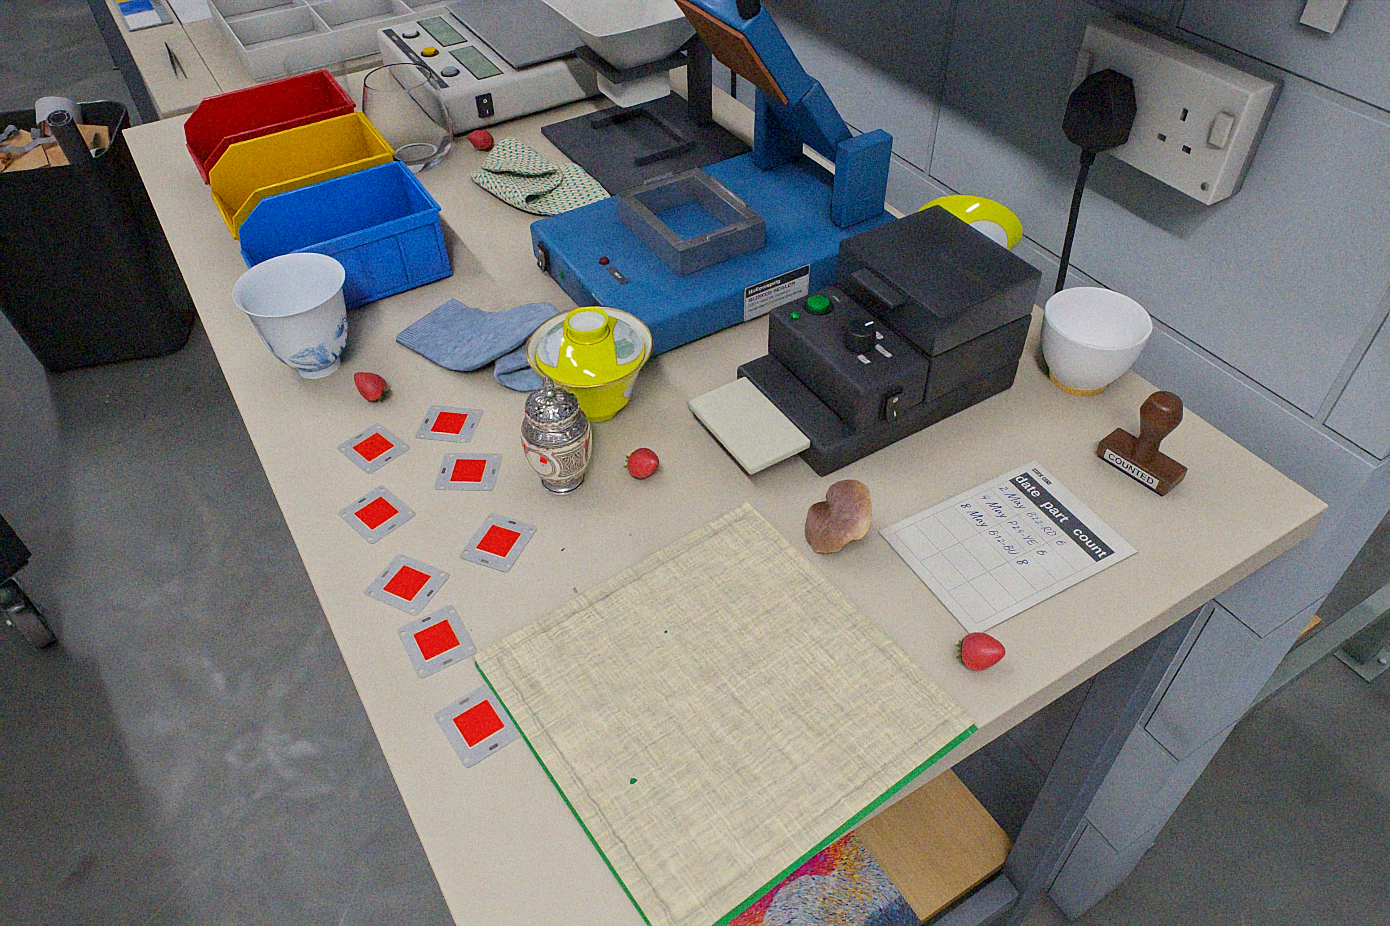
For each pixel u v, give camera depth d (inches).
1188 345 32.70
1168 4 28.77
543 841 22.00
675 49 40.96
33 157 77.75
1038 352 33.75
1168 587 26.61
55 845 57.80
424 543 28.23
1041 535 27.91
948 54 36.99
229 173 39.70
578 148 43.98
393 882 55.88
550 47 46.07
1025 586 26.66
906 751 23.26
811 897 47.13
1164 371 33.96
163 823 58.62
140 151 45.26
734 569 27.22
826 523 26.93
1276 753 60.37
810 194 37.99
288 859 56.93
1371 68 24.79
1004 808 55.06
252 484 78.36
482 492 29.61
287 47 49.99
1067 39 32.22
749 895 21.02
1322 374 29.03
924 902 46.96
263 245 37.12
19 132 82.15
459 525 28.69
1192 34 28.49
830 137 34.33
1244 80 26.76
